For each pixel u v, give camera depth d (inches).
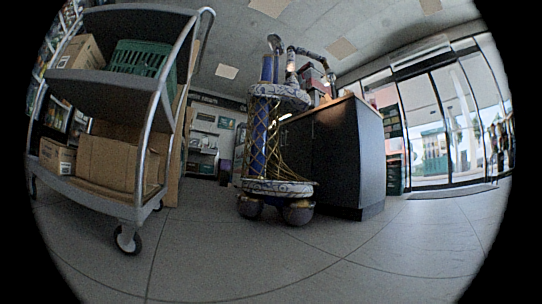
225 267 13.57
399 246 14.25
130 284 4.88
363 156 34.85
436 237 10.84
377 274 9.78
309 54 48.83
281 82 167.50
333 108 44.45
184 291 7.57
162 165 32.83
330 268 13.67
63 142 22.89
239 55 126.60
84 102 12.02
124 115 19.54
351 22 75.97
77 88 7.82
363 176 33.69
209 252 16.44
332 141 43.09
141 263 8.67
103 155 11.84
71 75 5.56
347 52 106.37
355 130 36.51
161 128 27.45
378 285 7.81
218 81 170.35
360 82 119.20
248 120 41.19
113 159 12.76
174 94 28.87
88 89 9.13
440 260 5.35
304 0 67.58
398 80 87.52
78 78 6.55
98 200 7.70
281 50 57.37
